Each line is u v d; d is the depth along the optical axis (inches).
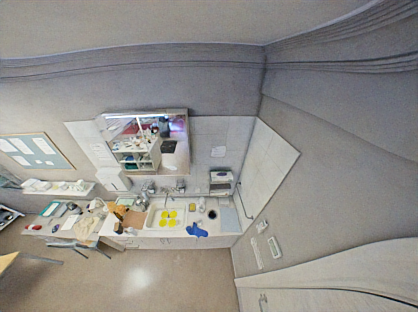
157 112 28.46
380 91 9.05
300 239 20.18
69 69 26.69
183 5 9.53
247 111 36.53
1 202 72.46
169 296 53.37
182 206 63.79
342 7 7.95
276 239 27.47
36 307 47.58
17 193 64.63
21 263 59.64
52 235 50.46
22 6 8.09
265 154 32.81
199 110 36.08
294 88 20.28
